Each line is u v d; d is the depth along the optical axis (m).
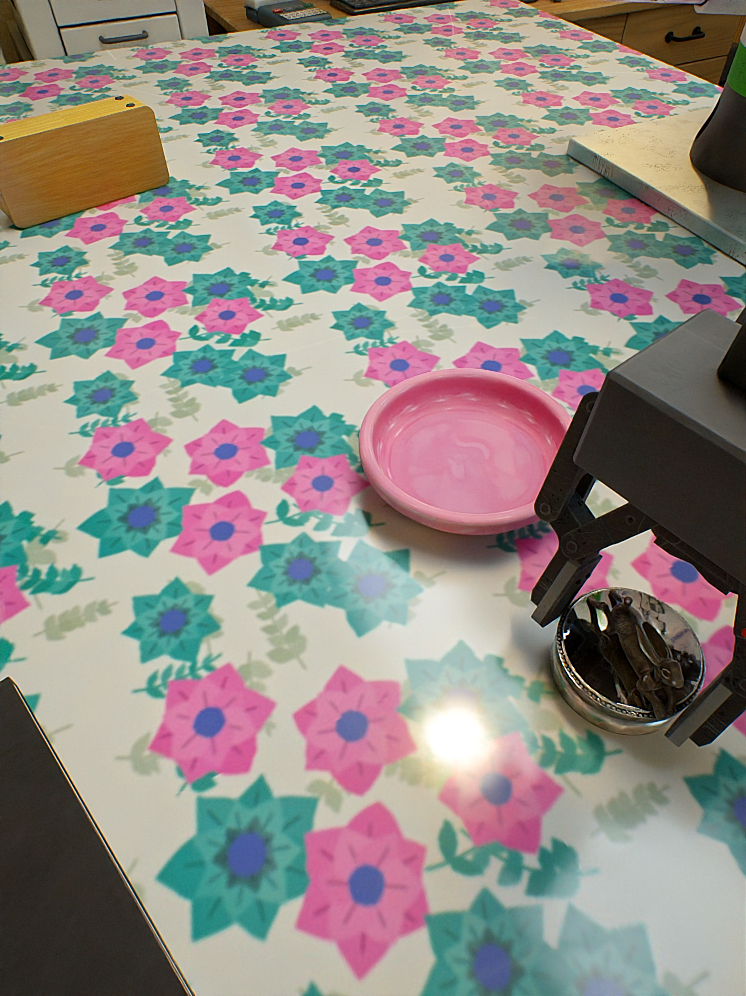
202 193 0.632
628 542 0.358
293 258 0.553
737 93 0.574
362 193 0.630
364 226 0.588
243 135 0.722
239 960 0.237
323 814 0.269
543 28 0.976
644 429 0.156
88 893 0.242
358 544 0.358
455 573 0.345
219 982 0.233
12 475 0.393
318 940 0.241
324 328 0.488
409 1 1.586
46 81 0.838
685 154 0.645
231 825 0.266
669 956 0.237
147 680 0.307
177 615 0.330
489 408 0.412
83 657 0.315
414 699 0.301
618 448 0.164
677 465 0.153
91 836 0.255
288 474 0.392
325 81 0.833
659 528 0.250
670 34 1.769
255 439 0.412
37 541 0.361
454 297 0.514
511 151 0.691
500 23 0.993
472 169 0.663
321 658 0.314
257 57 0.896
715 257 0.550
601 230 0.581
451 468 0.383
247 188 0.638
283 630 0.324
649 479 0.162
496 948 0.239
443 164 0.671
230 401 0.435
